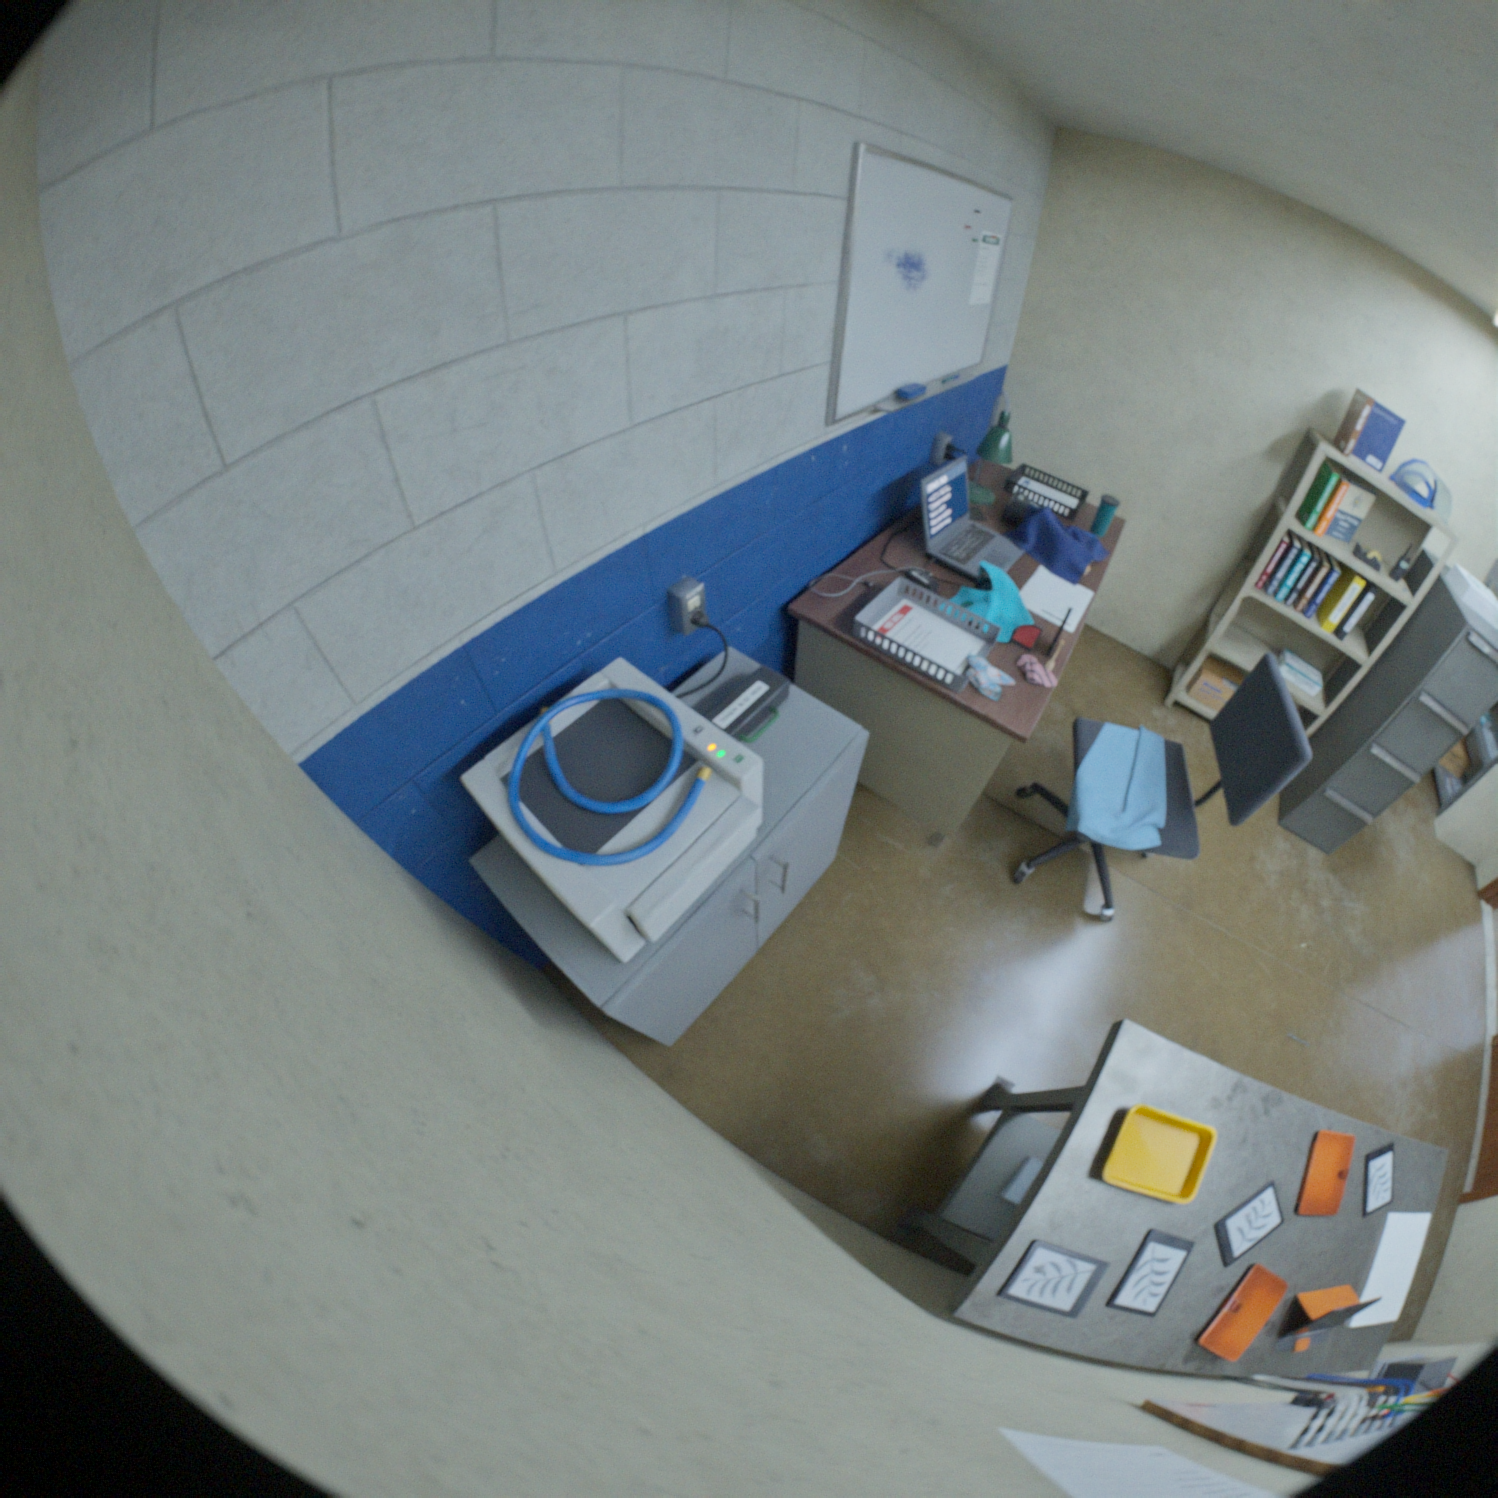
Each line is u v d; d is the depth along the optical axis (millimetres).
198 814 225
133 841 131
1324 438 1507
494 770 820
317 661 566
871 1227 938
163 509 308
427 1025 371
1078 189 1656
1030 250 1918
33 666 84
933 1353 251
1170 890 1734
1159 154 1355
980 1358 257
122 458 240
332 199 311
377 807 737
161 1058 65
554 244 575
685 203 692
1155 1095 623
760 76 613
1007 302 1981
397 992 371
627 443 886
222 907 190
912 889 1747
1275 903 1648
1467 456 1109
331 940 322
